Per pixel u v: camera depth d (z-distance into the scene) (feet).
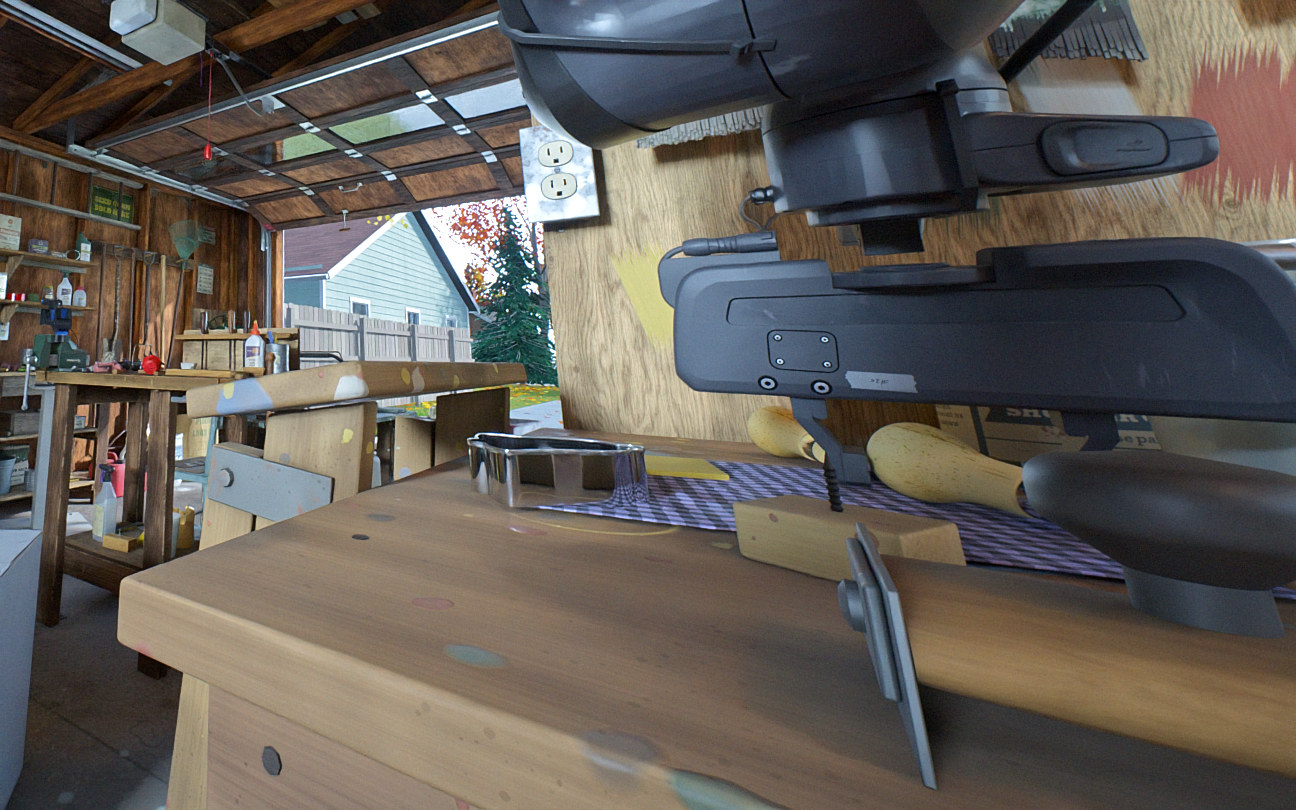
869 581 0.374
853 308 0.989
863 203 0.952
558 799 0.355
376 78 9.455
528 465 0.907
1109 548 0.343
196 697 1.119
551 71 1.025
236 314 18.593
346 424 1.060
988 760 0.344
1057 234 1.492
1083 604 0.351
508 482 0.900
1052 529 0.816
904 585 0.386
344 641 0.477
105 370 6.929
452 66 9.002
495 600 0.564
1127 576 0.348
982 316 0.894
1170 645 0.309
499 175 13.094
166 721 4.906
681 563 0.677
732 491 1.017
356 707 0.437
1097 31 1.407
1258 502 0.301
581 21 0.973
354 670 0.444
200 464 8.483
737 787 0.319
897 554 0.583
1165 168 0.762
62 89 12.661
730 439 1.800
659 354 1.948
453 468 1.257
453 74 9.226
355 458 1.034
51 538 6.817
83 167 14.368
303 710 0.461
